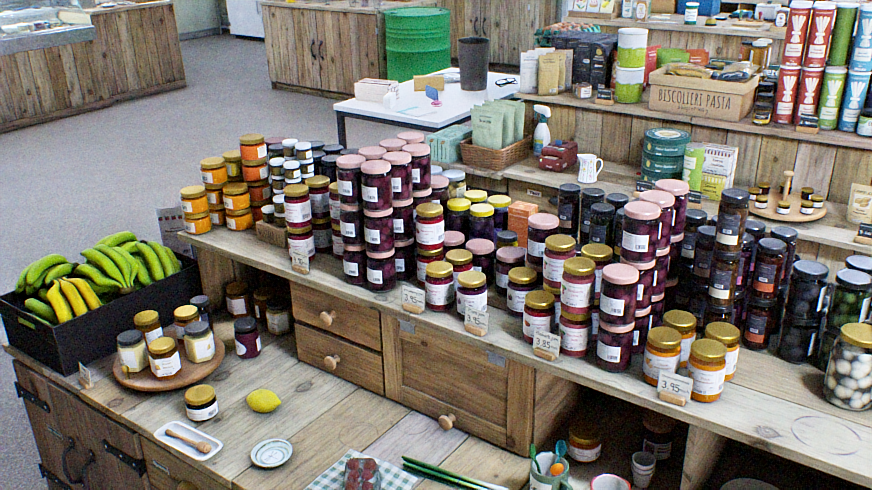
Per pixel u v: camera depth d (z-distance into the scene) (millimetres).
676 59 3696
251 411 1996
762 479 1723
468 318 1765
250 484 1747
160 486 2011
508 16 8377
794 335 1591
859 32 2979
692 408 1487
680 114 3417
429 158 1959
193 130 6755
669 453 1757
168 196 5261
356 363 2054
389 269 1927
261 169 2329
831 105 3110
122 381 2063
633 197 3267
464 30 8774
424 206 1908
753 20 5755
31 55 6905
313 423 1944
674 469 1759
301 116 7100
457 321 1811
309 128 6725
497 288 1917
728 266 1554
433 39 6729
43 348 2181
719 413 1471
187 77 8784
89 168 5856
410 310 1852
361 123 6833
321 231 2138
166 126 6896
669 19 5894
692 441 1535
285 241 2201
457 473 1764
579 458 1777
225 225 2378
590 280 1580
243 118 7084
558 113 3789
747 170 3337
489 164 3683
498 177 3628
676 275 1731
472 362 1793
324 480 1752
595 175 3444
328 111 7242
